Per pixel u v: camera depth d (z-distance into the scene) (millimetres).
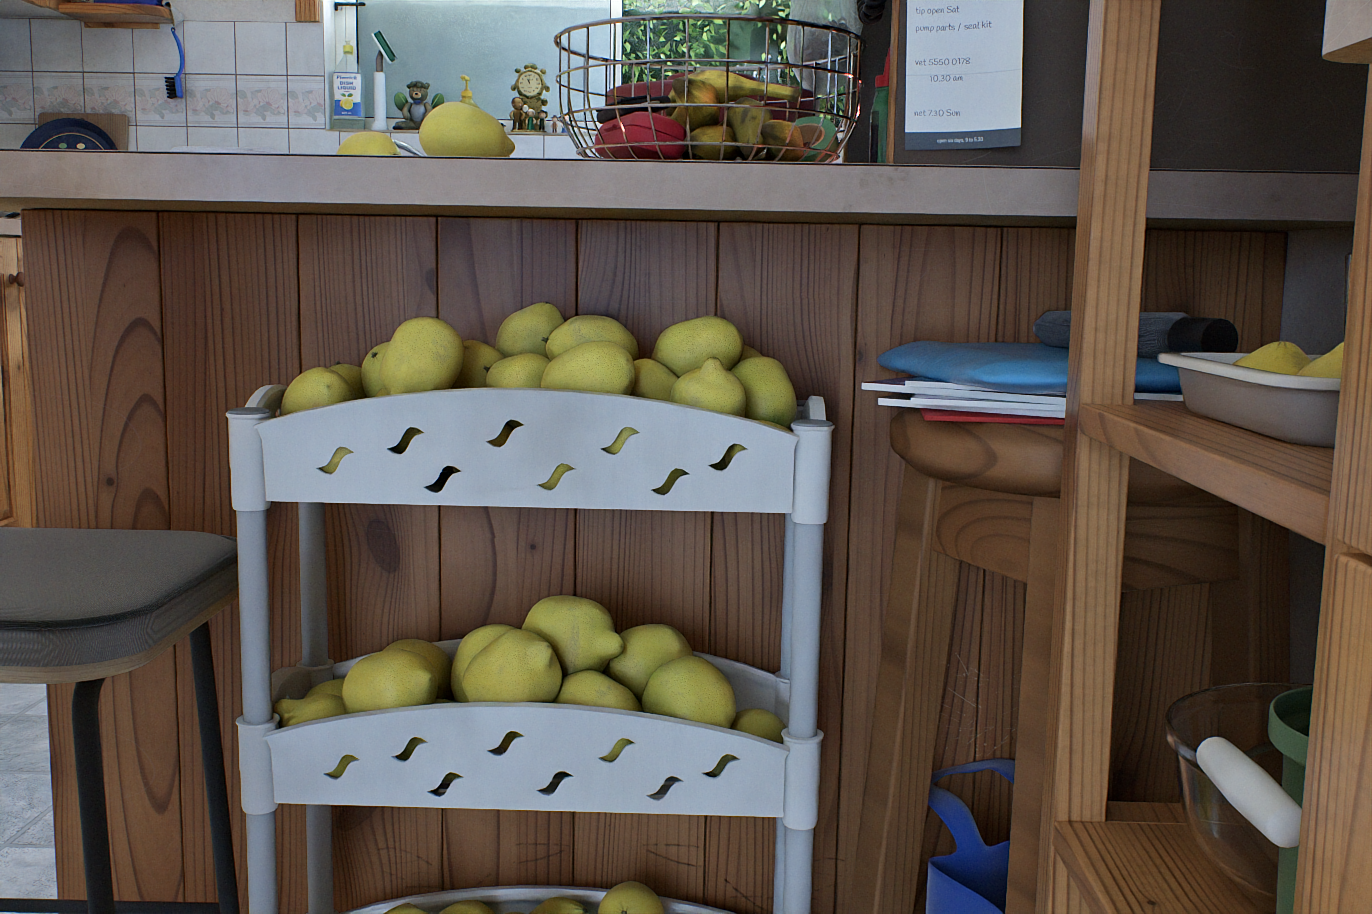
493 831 1372
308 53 3951
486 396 1060
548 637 1151
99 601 988
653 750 1107
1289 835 534
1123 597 1234
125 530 1242
